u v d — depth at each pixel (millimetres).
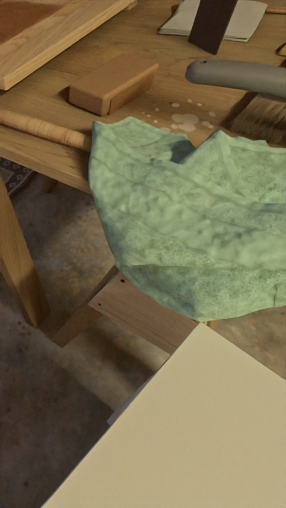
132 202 295
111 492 264
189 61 472
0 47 502
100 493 265
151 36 540
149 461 274
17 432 836
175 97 418
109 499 262
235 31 501
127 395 857
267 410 286
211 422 285
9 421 854
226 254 245
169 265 277
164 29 541
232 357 316
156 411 296
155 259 281
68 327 788
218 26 453
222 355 318
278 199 257
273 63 440
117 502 260
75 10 575
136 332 548
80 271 1113
